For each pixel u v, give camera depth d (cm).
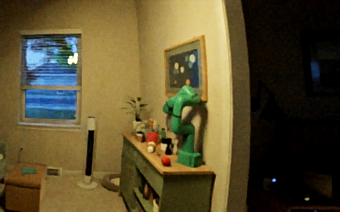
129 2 256.7
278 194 92.5
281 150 122.0
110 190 211.1
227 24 89.3
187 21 129.9
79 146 258.7
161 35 178.2
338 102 114.2
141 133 158.8
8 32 297.0
